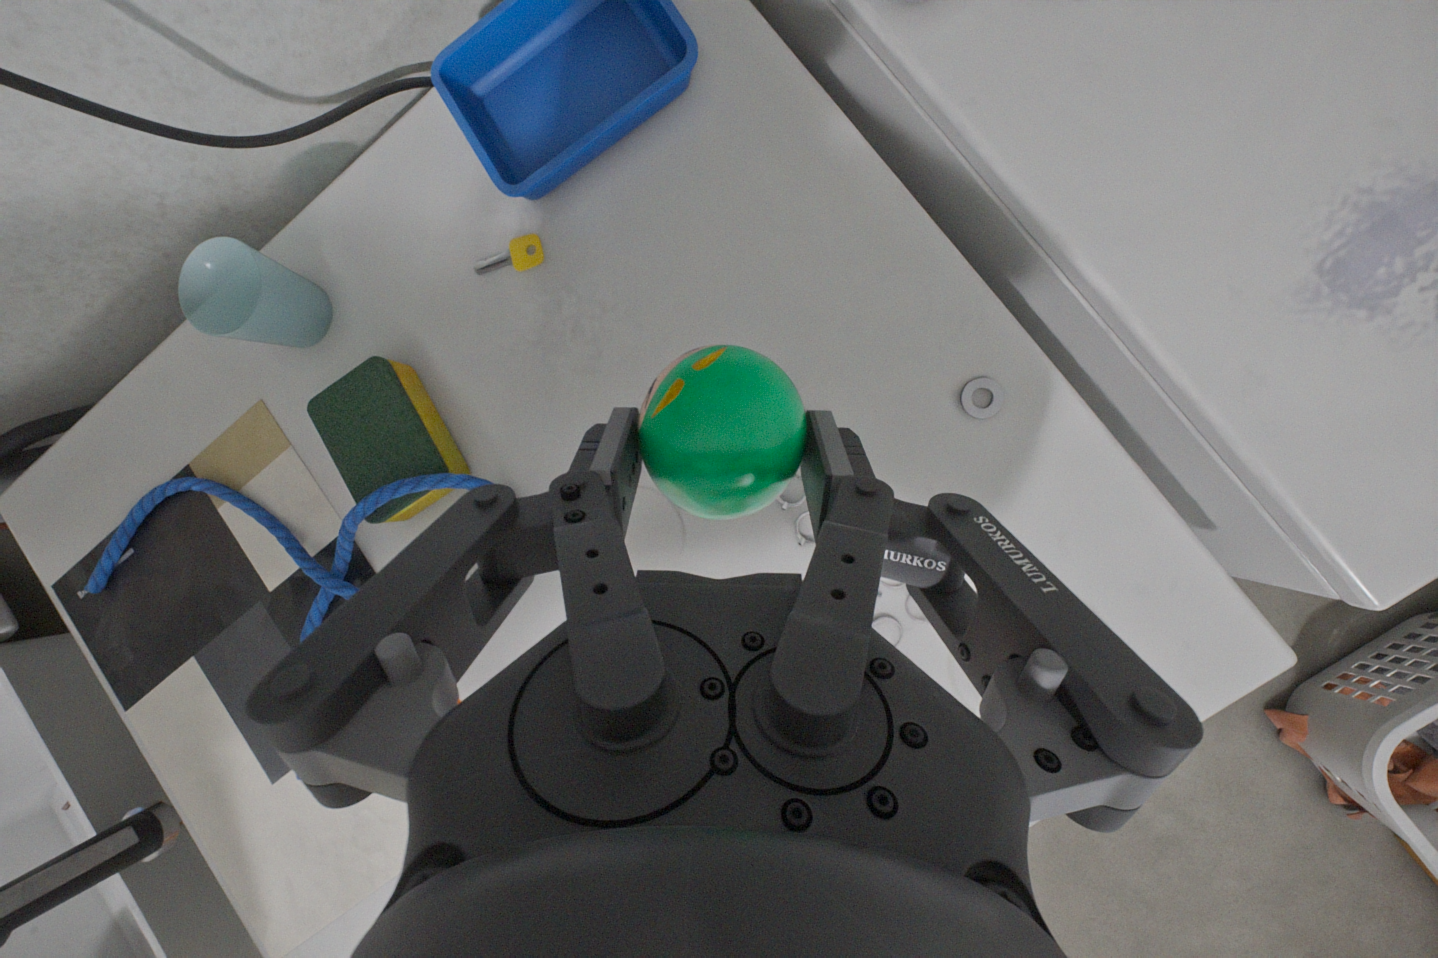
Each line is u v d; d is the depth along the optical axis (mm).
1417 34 292
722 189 348
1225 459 319
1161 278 310
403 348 381
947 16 328
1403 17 293
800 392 340
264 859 396
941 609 118
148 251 432
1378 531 294
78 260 408
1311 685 1070
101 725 538
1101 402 388
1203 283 307
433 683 88
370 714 83
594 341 360
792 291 341
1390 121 294
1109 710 76
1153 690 77
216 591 402
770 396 136
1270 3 302
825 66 411
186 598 406
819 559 95
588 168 361
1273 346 302
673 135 353
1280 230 302
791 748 72
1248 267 304
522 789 68
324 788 84
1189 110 308
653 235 355
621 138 354
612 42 357
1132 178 313
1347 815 1058
